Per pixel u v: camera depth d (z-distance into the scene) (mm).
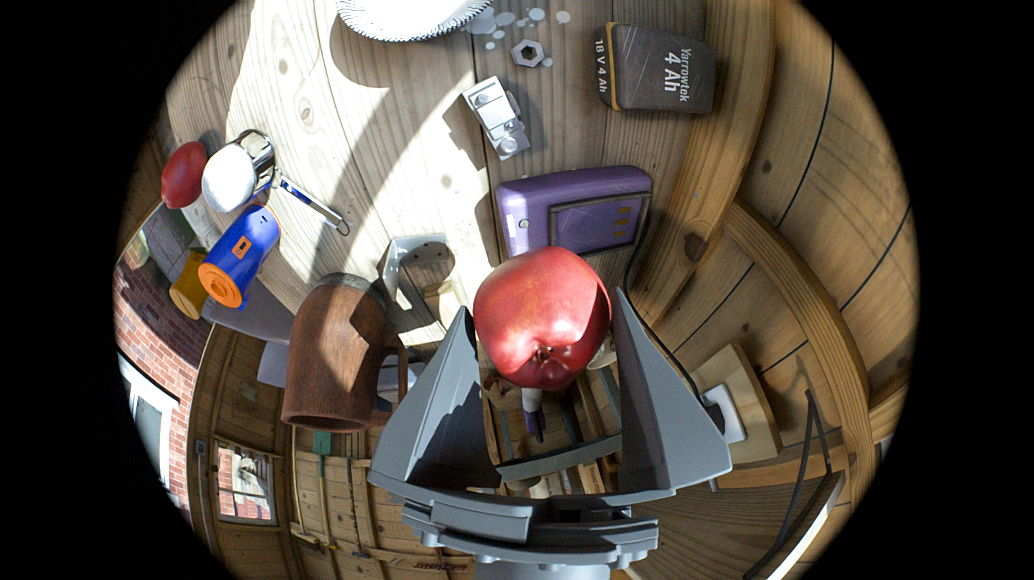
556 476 617
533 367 93
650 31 77
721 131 145
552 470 447
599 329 93
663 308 331
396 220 216
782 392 148
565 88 150
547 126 177
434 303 295
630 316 81
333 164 151
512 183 202
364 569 545
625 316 81
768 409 139
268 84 66
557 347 90
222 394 605
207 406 435
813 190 88
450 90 137
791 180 112
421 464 63
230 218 128
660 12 82
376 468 57
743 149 129
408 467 57
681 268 273
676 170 228
